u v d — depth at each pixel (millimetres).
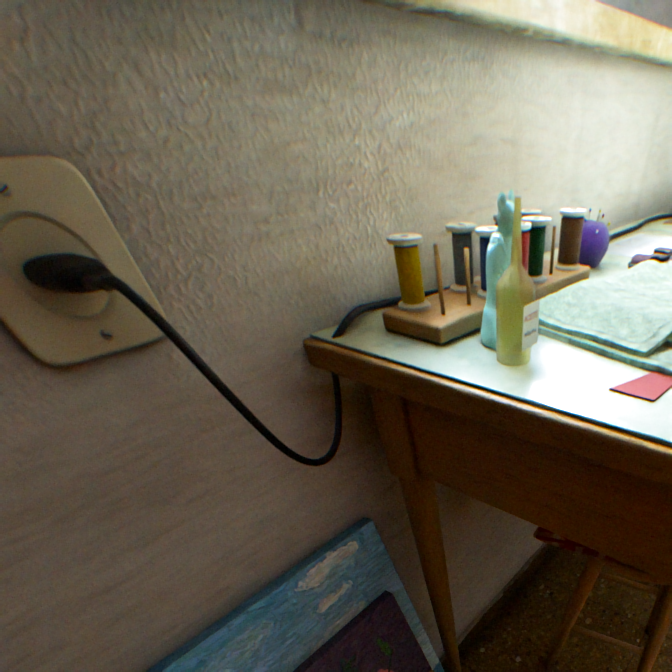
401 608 596
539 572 1195
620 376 271
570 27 390
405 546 607
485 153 408
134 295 186
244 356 312
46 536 265
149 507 306
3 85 182
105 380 254
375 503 509
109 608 315
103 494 279
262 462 363
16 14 177
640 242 572
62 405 243
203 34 223
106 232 221
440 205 393
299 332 338
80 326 229
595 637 825
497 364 284
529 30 360
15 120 189
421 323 304
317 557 454
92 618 308
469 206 421
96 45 197
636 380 263
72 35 191
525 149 448
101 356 243
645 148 652
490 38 358
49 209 203
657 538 306
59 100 196
